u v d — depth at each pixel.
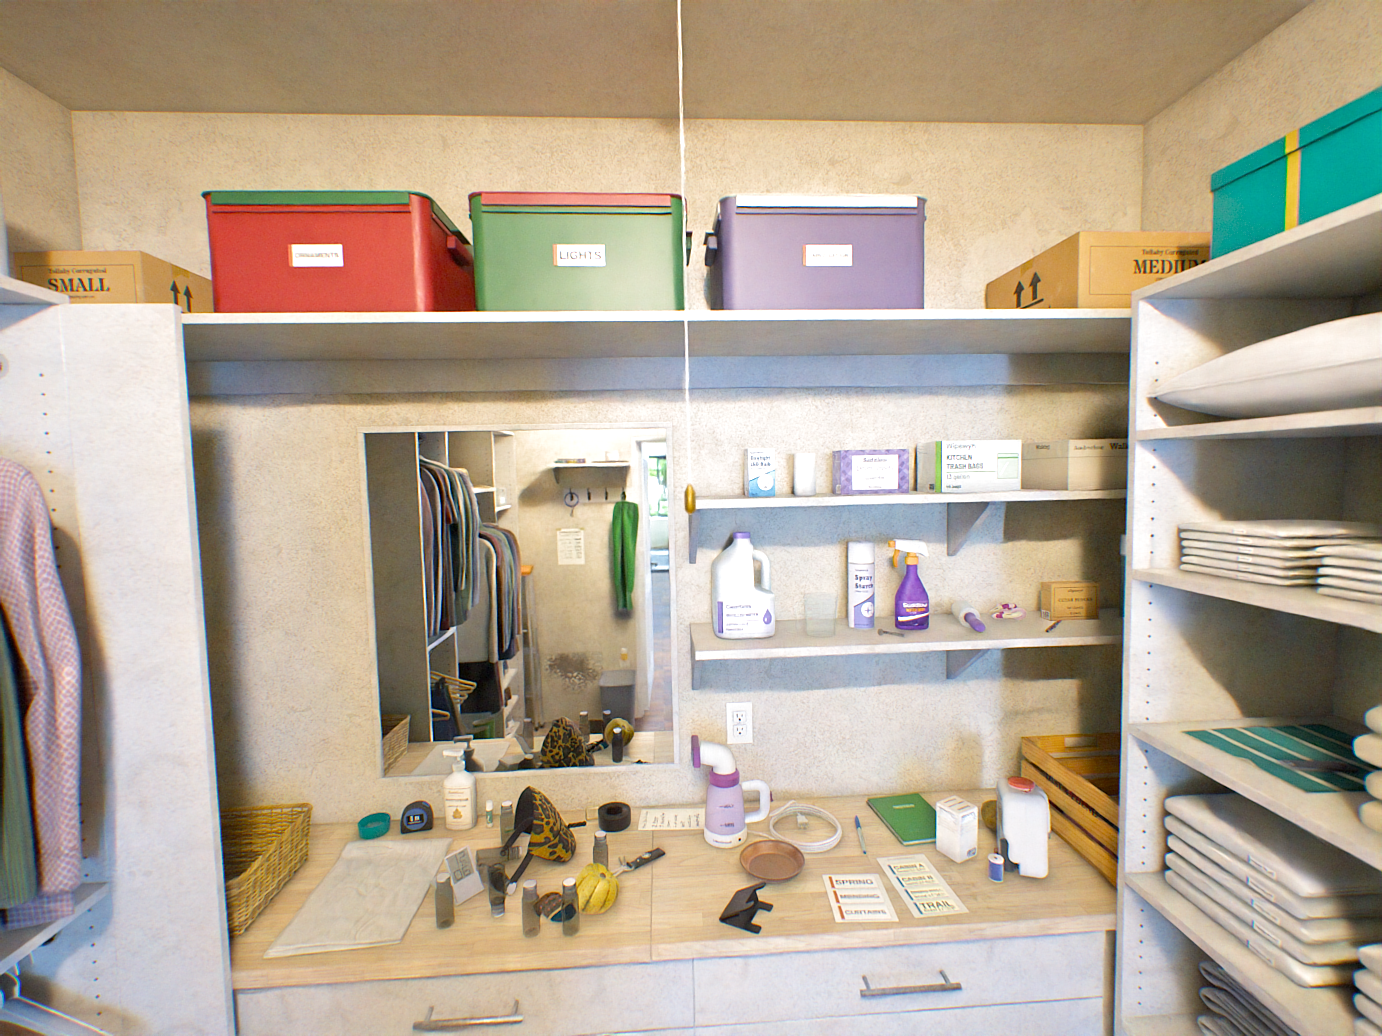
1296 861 0.989
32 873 0.871
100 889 1.103
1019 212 1.687
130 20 1.236
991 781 1.788
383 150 1.577
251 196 1.209
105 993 1.135
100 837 1.116
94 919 1.125
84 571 1.085
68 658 0.907
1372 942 0.965
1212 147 1.486
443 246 1.328
